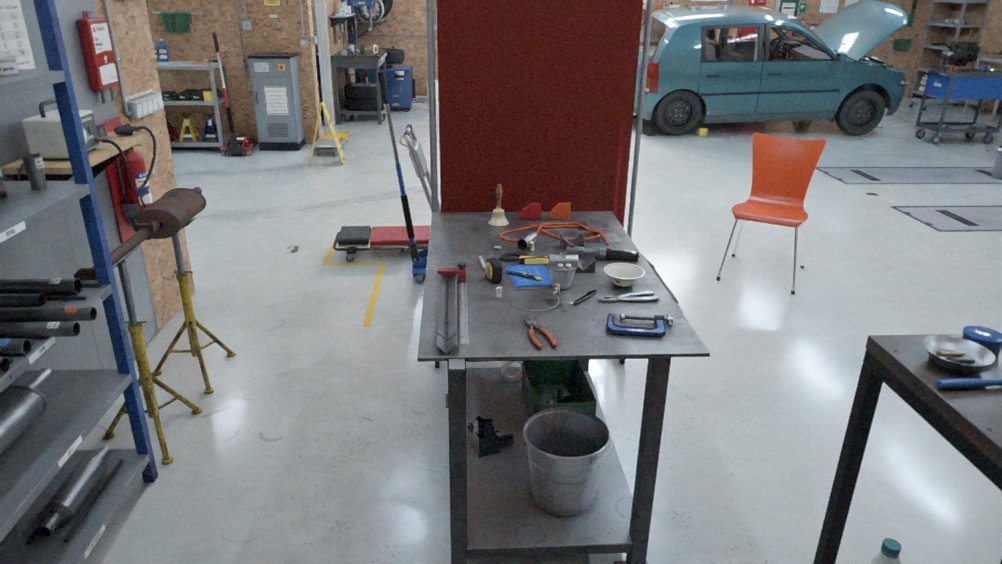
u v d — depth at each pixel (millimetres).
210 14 7610
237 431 2926
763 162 4600
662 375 1924
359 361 3482
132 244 2639
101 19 3086
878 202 6214
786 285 4444
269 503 2524
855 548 2356
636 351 1820
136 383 2483
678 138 8753
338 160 7439
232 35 7705
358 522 2440
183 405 3101
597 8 2910
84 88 3023
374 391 3227
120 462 2505
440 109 3033
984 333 1629
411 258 4452
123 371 2432
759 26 8453
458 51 2947
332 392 3215
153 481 2618
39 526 2138
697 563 2285
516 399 2893
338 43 9517
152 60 3705
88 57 3023
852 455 1786
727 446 2872
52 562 2087
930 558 2318
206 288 4288
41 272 2696
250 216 5620
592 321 1980
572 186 3202
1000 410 1399
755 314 4042
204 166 7125
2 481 1907
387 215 5688
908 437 2945
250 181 6609
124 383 2395
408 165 7271
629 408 3123
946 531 2435
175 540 2351
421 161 3654
